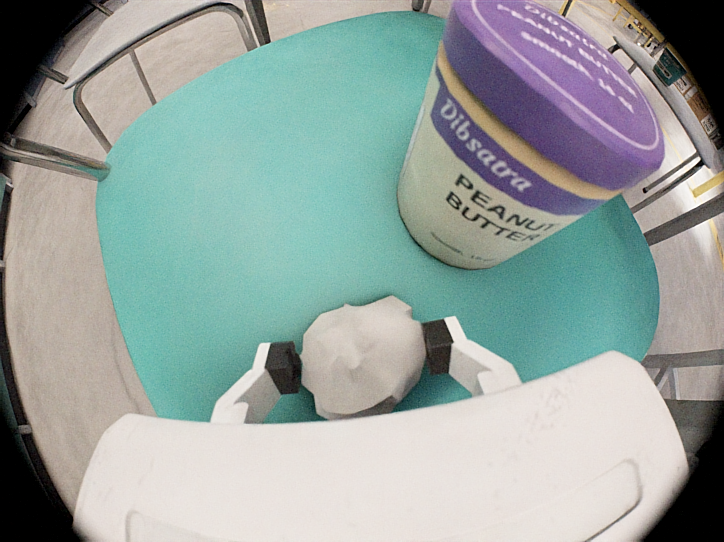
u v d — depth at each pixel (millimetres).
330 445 66
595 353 151
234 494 53
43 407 459
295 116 178
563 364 149
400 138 177
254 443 67
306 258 156
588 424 53
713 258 732
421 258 159
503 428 61
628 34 1483
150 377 136
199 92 184
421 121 98
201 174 166
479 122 65
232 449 65
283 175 167
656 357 460
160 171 166
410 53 201
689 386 569
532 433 58
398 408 141
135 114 711
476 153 75
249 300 150
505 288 158
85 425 479
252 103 181
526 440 57
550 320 154
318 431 70
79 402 494
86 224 614
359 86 187
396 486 54
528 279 160
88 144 685
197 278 151
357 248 159
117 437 63
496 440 59
